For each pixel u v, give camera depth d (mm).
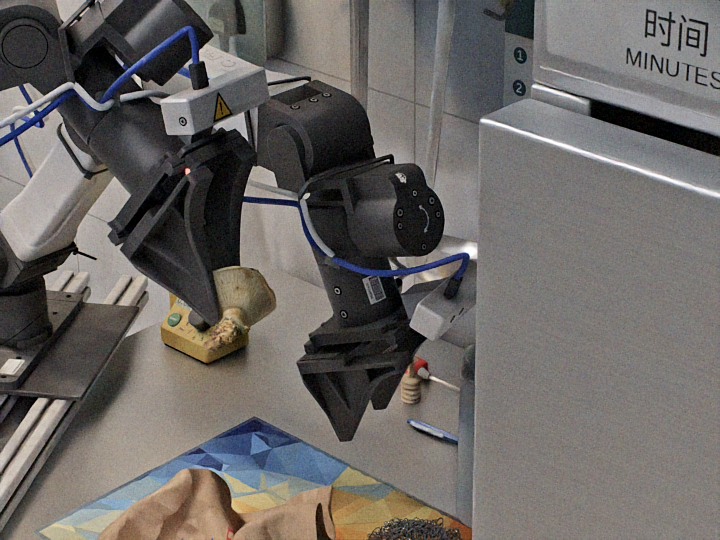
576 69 967
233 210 1384
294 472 1807
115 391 1952
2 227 1862
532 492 1044
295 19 2071
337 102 1532
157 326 2080
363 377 1561
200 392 1948
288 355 2017
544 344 1000
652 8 921
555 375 1002
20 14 1324
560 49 970
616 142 946
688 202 902
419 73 1965
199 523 1676
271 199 1503
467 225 1989
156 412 1913
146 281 2119
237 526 1704
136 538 1662
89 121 1369
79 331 1993
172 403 1929
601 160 932
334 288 1549
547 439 1022
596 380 983
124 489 1784
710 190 893
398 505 1754
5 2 1331
